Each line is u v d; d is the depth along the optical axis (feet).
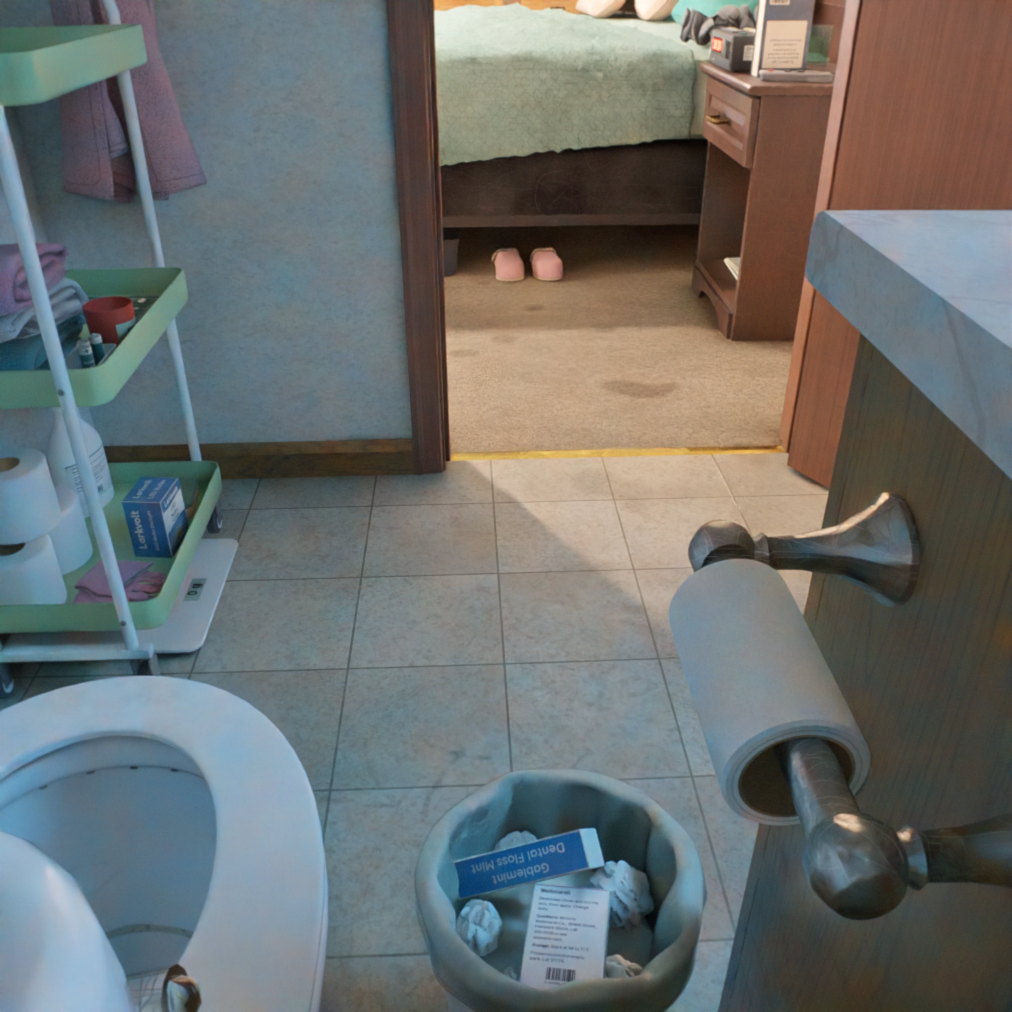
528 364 7.688
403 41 4.777
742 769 1.089
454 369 7.602
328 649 4.593
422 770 3.917
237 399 5.811
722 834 3.626
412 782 3.861
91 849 2.556
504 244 10.766
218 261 5.358
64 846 2.524
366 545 5.386
